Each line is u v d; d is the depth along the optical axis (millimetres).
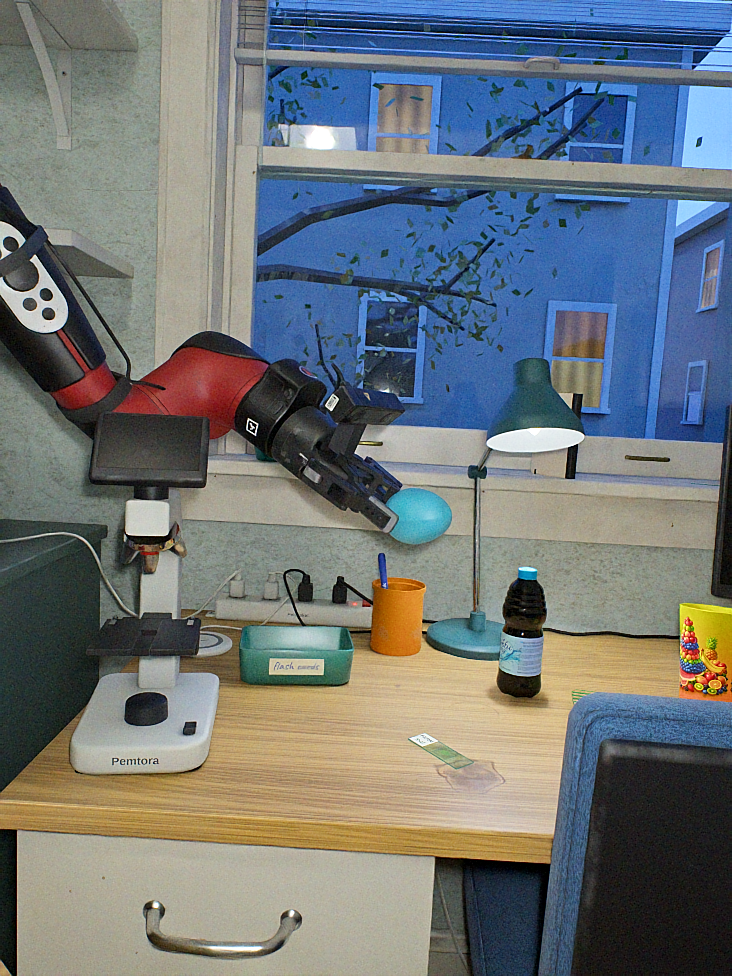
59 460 1213
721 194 1282
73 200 1165
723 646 870
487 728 813
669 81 1162
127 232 1168
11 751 935
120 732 688
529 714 858
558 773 719
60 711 1080
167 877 645
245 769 693
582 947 526
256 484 1196
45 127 1153
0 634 890
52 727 1056
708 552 1207
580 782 532
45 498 1221
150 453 679
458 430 1293
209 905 647
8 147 1157
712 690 874
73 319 698
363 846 616
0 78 1146
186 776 674
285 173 1294
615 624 1225
